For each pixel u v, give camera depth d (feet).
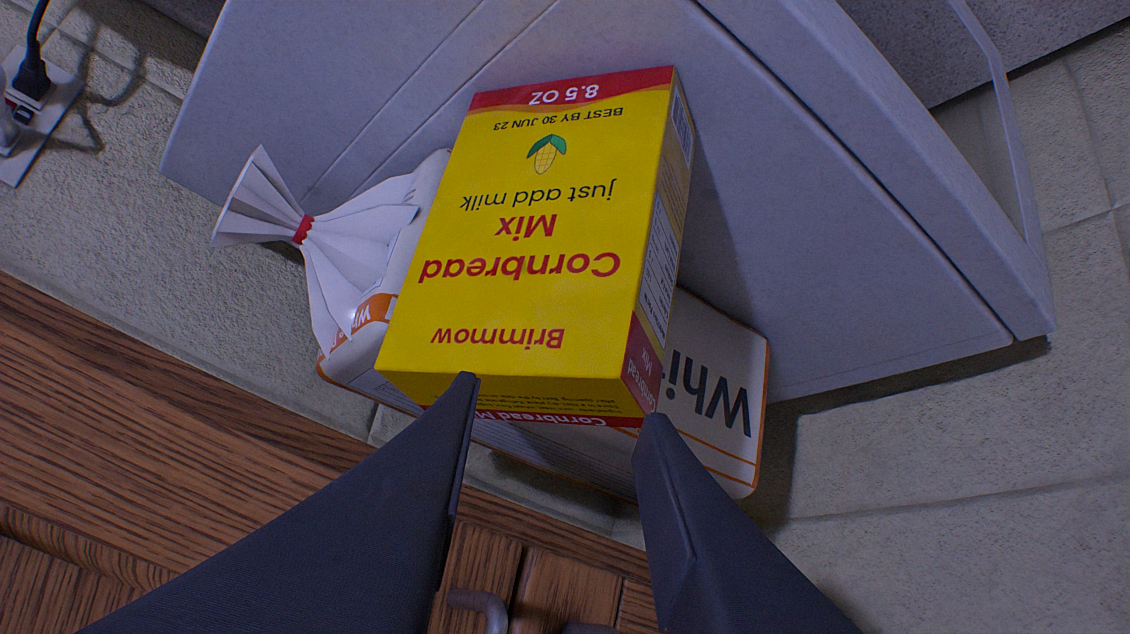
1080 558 1.245
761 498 2.025
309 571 0.266
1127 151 1.514
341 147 1.314
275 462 0.804
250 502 0.772
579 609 1.010
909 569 1.558
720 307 1.537
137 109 1.805
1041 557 1.315
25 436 0.635
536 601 0.970
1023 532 1.374
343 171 1.380
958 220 1.136
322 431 0.920
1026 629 1.267
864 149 1.054
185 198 1.842
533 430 1.291
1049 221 1.639
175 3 1.879
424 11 0.992
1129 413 1.287
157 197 1.792
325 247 1.173
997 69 1.652
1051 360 1.493
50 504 0.634
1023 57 1.795
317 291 1.208
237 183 1.104
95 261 1.647
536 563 0.988
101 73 1.756
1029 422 1.477
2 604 0.593
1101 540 1.226
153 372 0.801
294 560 0.270
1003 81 1.655
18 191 1.551
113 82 1.774
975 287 1.285
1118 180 1.510
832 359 1.632
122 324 1.656
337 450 0.926
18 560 0.616
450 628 0.879
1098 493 1.274
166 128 1.850
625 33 0.960
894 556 1.607
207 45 1.132
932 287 1.306
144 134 1.804
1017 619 1.293
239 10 1.043
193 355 1.756
